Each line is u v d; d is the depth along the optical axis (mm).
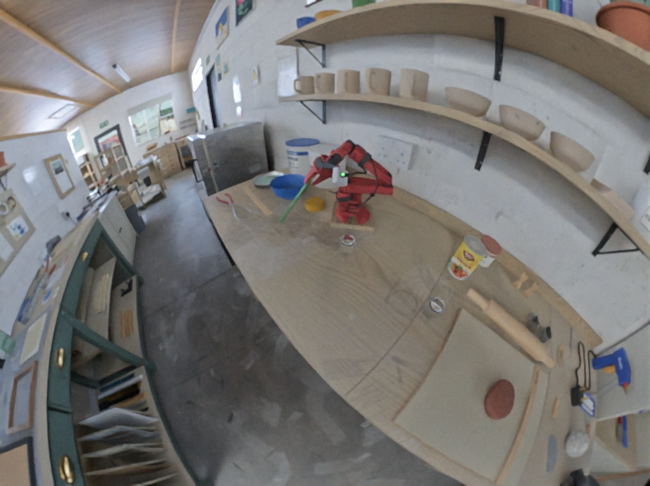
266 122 1236
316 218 602
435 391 198
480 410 134
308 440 568
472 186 443
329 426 636
